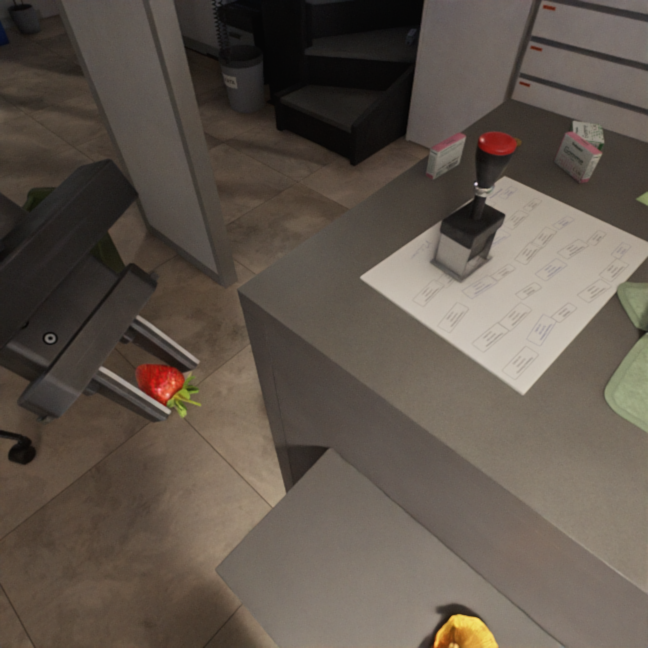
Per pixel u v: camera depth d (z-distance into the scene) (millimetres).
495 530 411
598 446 375
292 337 469
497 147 394
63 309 280
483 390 411
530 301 477
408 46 2415
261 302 483
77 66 3230
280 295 490
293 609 481
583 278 499
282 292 492
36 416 1431
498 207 583
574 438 380
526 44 1844
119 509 1244
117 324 298
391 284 495
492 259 520
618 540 329
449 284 494
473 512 420
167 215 1753
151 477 1301
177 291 1780
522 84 1928
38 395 266
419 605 482
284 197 2181
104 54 1333
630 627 350
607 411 396
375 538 525
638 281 499
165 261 1894
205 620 1077
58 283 225
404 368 427
